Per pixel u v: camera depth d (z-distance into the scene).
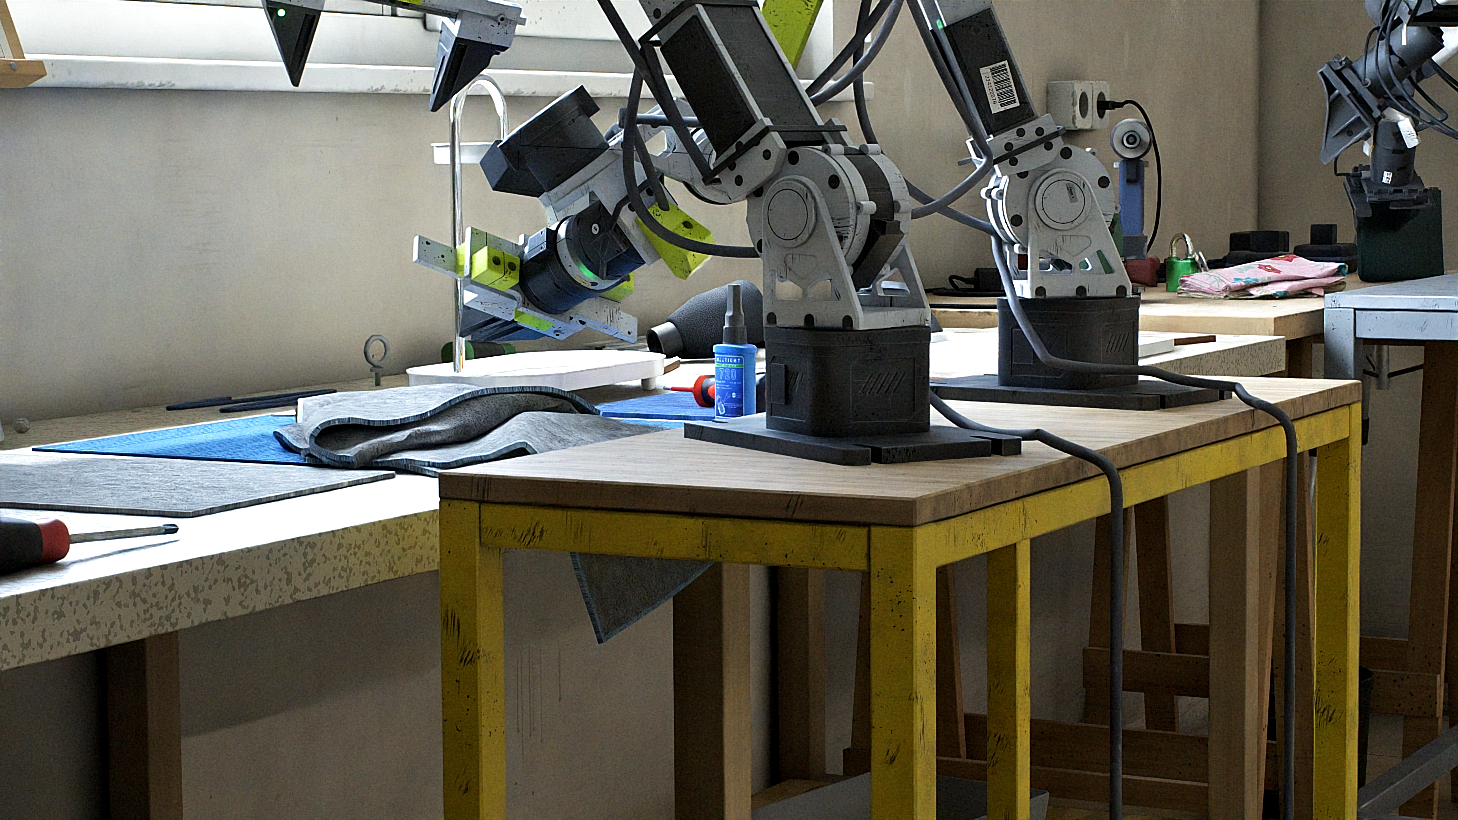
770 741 3.612
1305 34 5.142
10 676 2.403
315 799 2.781
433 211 2.919
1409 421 5.115
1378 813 3.581
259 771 2.703
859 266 1.833
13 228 2.387
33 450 2.165
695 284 3.400
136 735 2.479
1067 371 2.144
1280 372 3.484
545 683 3.140
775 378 1.853
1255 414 2.096
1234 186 5.091
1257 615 3.343
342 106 2.778
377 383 2.721
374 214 2.830
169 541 1.668
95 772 2.501
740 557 1.644
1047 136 2.133
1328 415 2.256
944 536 1.628
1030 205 2.140
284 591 1.675
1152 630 4.616
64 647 1.511
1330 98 3.745
